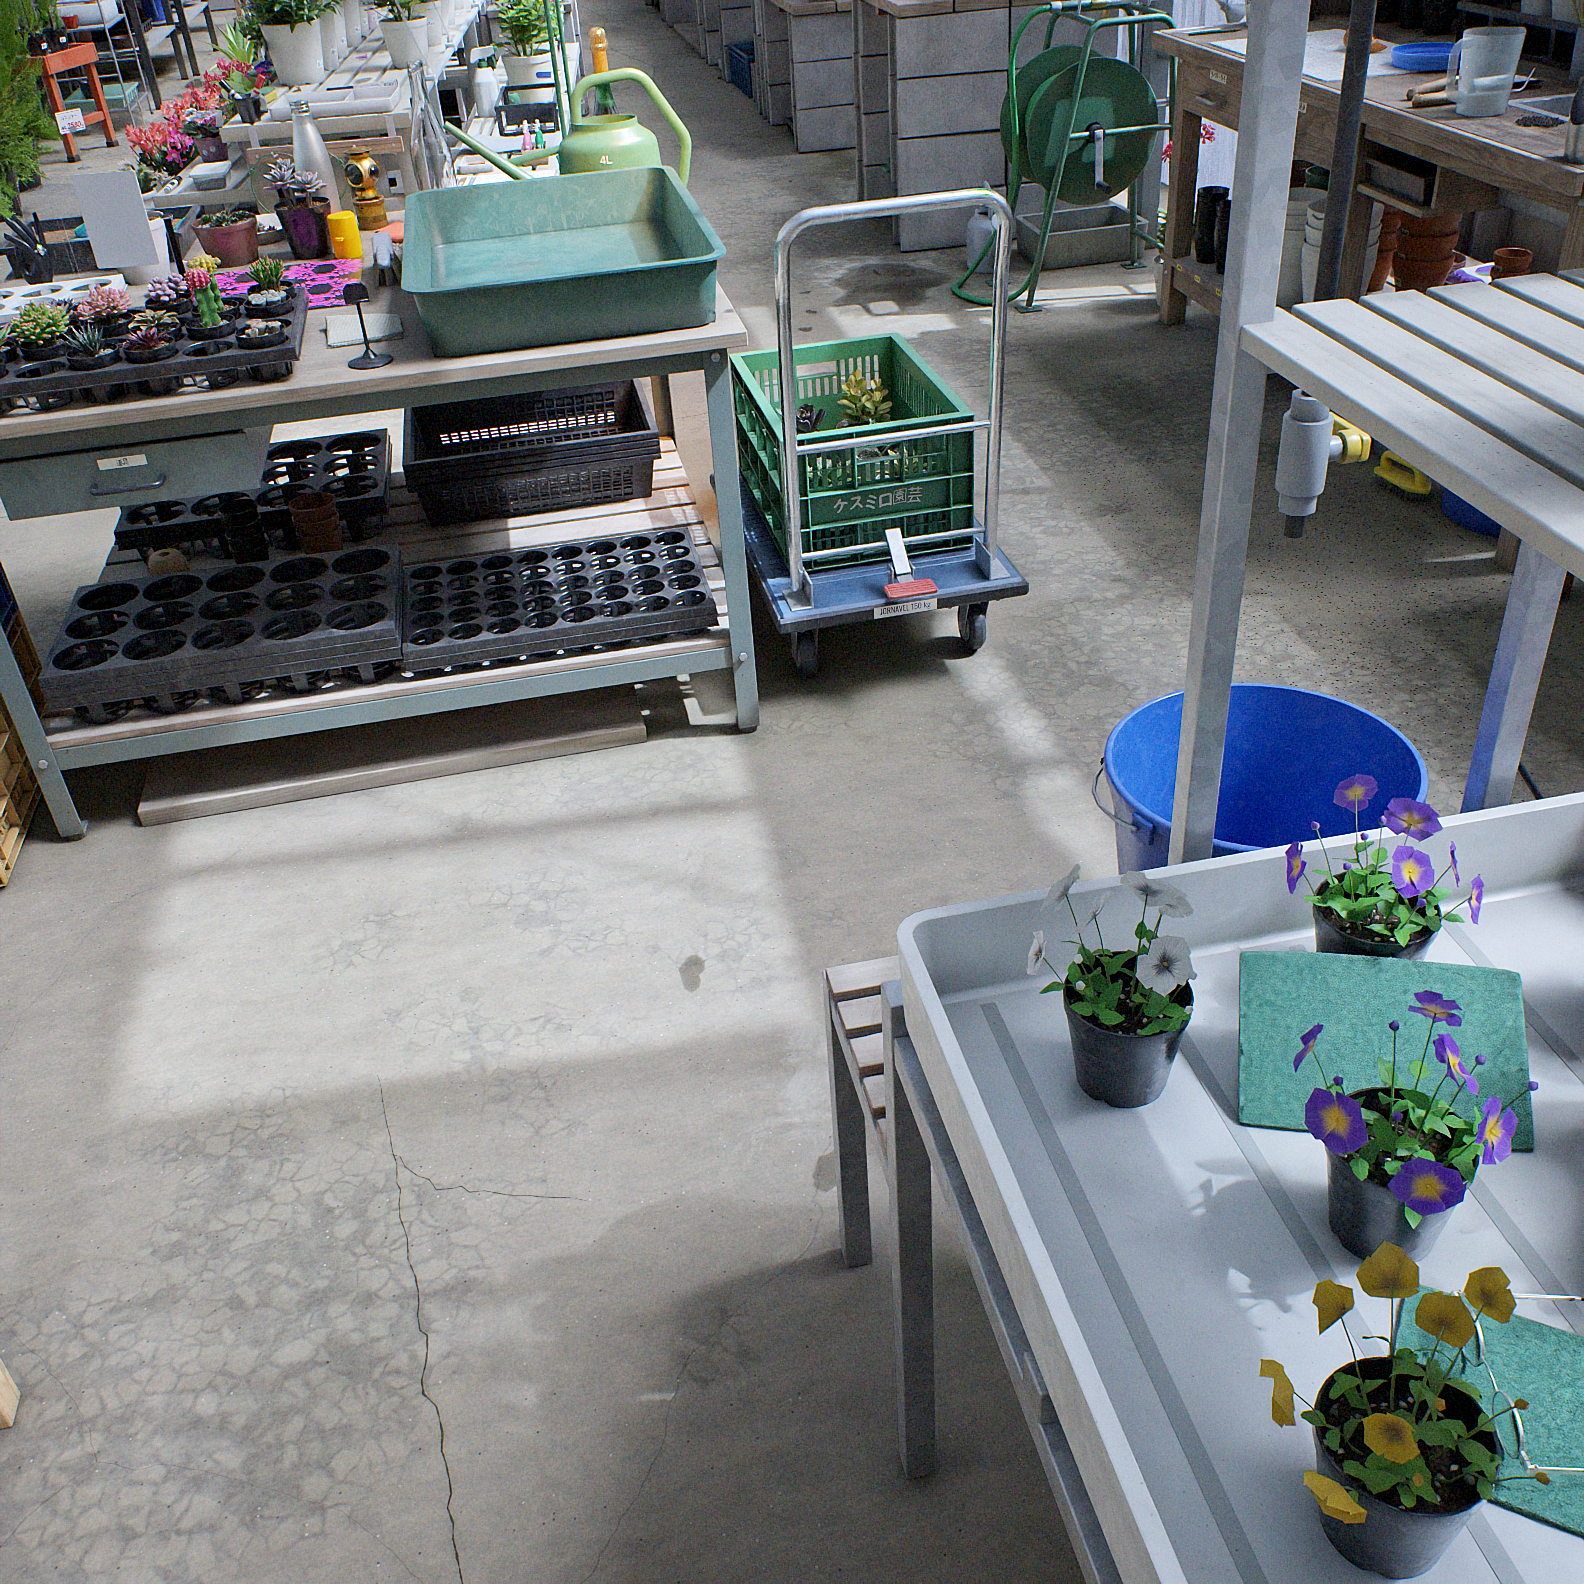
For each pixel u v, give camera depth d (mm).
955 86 5148
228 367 2251
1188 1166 1029
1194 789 1166
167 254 2825
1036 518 3496
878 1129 1368
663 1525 1543
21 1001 2291
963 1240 1066
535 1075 2091
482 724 2815
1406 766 1364
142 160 5269
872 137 5702
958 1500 1545
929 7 4998
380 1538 1550
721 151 7071
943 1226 1833
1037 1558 1490
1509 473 752
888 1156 1329
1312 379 888
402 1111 2050
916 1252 1368
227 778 2714
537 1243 1851
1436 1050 886
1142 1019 1064
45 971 2347
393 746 2770
